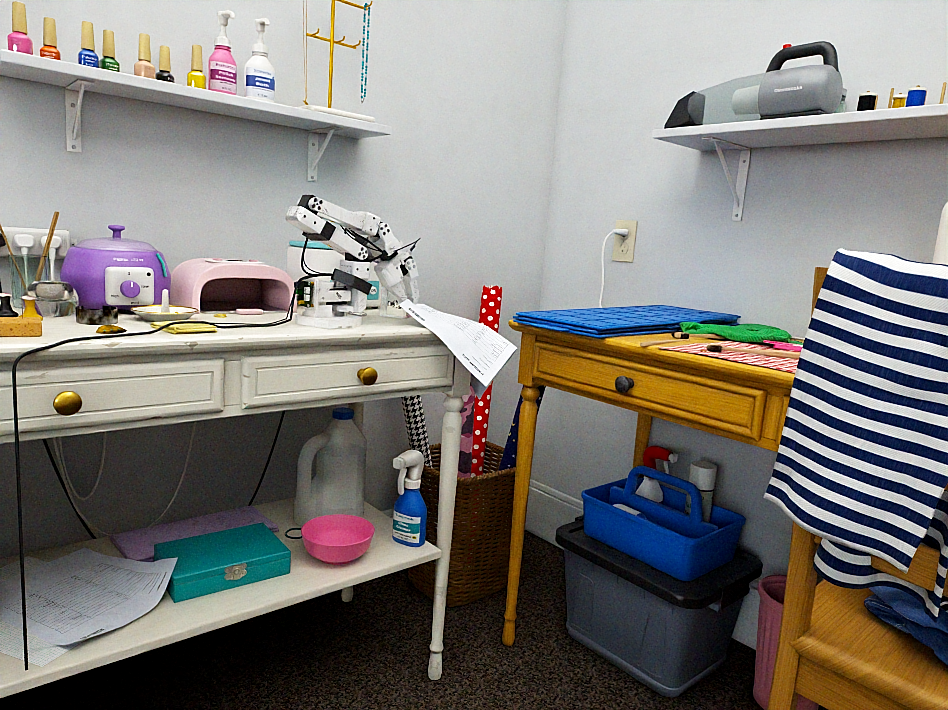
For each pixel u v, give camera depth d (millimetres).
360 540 1325
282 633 1534
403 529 1353
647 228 1790
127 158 1288
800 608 857
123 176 1289
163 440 1425
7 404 815
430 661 1409
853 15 1384
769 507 1576
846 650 835
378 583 1784
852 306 708
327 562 1260
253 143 1439
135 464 1396
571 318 1340
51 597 1083
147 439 1403
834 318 722
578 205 1966
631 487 1572
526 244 2022
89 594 1099
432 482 1654
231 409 1011
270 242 1502
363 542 1244
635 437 1856
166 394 935
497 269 1963
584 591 1541
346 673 1411
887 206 1356
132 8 1250
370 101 1602
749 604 1608
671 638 1369
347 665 1438
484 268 1930
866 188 1383
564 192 2004
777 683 888
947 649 827
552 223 2047
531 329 1391
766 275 1552
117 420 901
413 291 1245
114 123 1263
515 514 1497
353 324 1134
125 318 1057
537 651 1536
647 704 1383
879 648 854
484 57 1798
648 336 1315
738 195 1588
